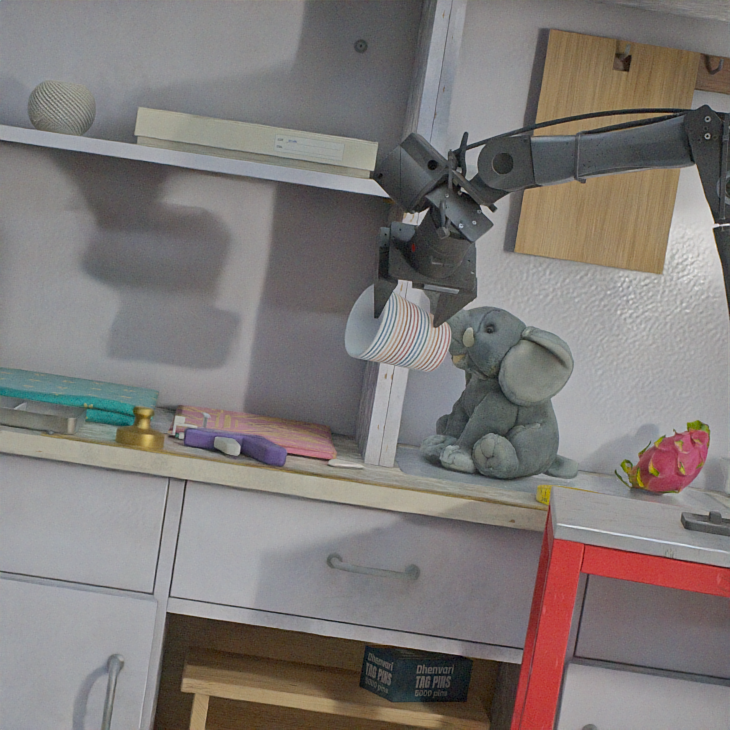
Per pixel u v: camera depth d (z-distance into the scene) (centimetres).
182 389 295.3
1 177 291.4
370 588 251.9
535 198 287.1
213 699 301.9
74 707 252.8
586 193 286.9
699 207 290.5
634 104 285.1
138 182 291.2
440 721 278.3
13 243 292.7
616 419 295.0
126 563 252.0
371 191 262.3
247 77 288.8
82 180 291.3
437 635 252.7
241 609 252.8
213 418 283.4
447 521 250.6
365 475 255.6
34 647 251.8
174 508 251.1
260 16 287.6
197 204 291.5
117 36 288.3
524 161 225.3
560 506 224.1
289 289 293.0
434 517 250.5
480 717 280.5
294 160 264.2
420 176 229.1
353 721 302.0
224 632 300.4
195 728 280.0
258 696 278.2
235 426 277.8
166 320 294.0
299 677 288.0
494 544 250.9
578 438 295.5
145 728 255.1
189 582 252.2
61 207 291.9
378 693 283.9
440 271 235.3
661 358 293.6
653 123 226.8
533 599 240.2
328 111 289.4
